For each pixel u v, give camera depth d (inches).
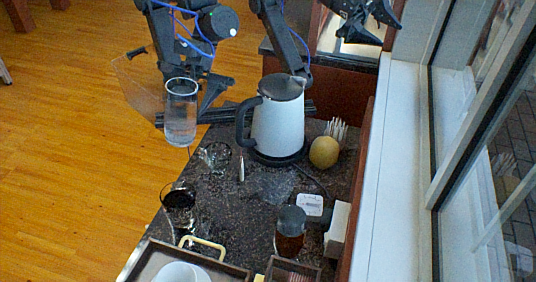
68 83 107.31
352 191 35.62
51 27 131.76
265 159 41.71
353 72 50.92
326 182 40.37
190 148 88.82
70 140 90.31
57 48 121.36
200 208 37.74
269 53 52.94
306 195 37.72
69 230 72.20
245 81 108.77
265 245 34.81
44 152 87.29
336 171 41.53
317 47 52.27
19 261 67.30
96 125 94.34
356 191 33.19
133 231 72.30
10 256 67.98
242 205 38.08
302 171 41.02
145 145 89.37
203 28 29.26
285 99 36.75
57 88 105.52
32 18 127.65
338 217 32.48
